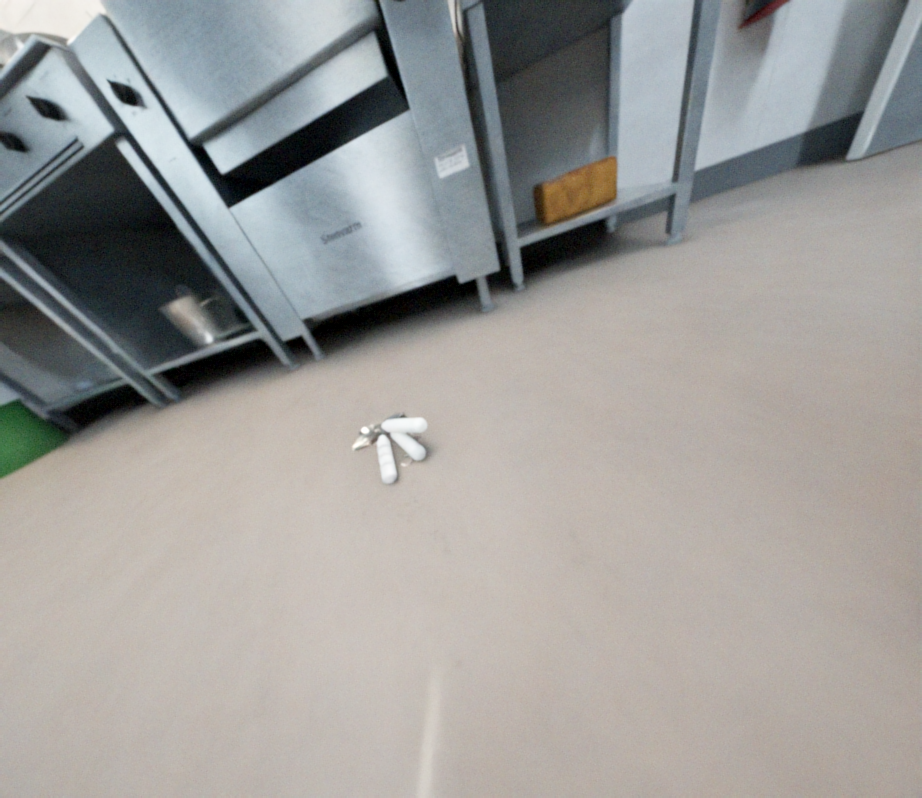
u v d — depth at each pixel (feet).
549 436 1.192
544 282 3.075
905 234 1.559
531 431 1.252
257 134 2.187
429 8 1.679
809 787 0.428
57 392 4.998
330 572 1.001
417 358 2.448
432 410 1.668
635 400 1.200
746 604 0.606
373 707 0.667
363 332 3.967
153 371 3.843
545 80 3.385
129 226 3.965
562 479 1.003
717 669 0.548
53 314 3.355
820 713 0.475
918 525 0.619
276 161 2.529
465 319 2.913
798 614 0.571
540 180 3.971
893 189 2.094
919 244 1.444
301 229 2.531
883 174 2.410
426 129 2.011
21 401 4.308
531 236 2.816
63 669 1.034
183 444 2.602
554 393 1.421
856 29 2.922
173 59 1.915
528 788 0.508
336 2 1.685
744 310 1.470
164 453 2.571
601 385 1.353
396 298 5.259
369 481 1.333
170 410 3.917
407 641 0.754
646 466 0.939
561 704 0.576
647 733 0.514
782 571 0.629
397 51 1.798
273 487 1.553
